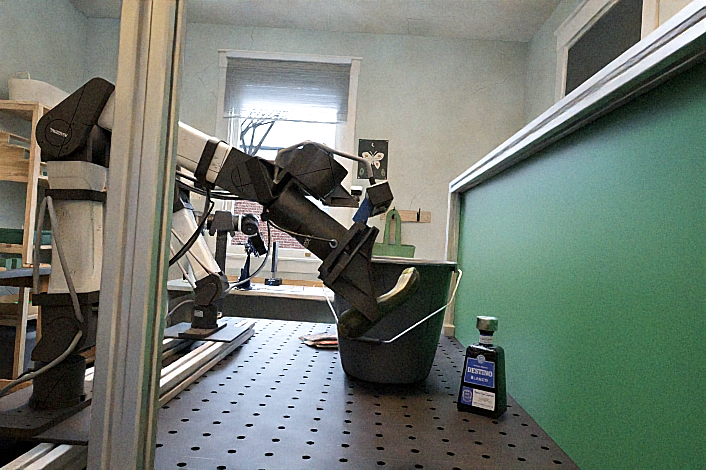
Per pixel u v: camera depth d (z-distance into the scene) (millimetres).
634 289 602
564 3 3246
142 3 202
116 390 201
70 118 655
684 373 500
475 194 1552
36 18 3438
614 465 622
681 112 533
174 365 975
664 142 560
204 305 1281
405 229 3957
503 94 3962
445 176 3959
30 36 3390
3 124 3194
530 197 1017
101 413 196
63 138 655
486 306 1321
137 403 196
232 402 906
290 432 779
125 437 196
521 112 3957
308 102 3929
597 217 713
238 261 3960
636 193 612
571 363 768
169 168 211
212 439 733
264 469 649
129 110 199
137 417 196
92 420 196
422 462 702
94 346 3740
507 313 1125
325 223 672
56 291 665
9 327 3132
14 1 3220
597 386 680
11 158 2993
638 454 571
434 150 3964
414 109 3974
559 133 839
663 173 558
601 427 661
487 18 3613
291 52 4002
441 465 696
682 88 534
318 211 681
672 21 492
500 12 3511
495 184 1310
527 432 848
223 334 1282
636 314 594
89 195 677
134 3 199
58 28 3683
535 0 3314
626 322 616
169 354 1198
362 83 3986
